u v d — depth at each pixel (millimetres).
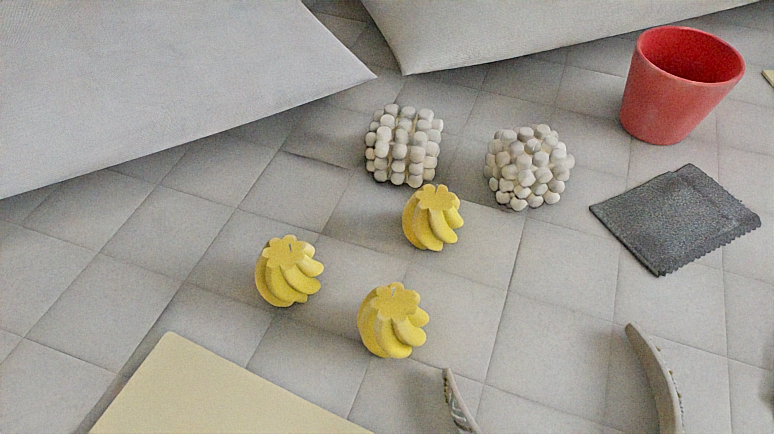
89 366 434
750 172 589
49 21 528
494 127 629
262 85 540
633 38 753
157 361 430
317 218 536
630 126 615
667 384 407
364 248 514
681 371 441
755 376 440
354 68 578
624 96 613
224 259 502
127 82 501
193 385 419
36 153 474
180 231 522
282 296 440
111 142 497
